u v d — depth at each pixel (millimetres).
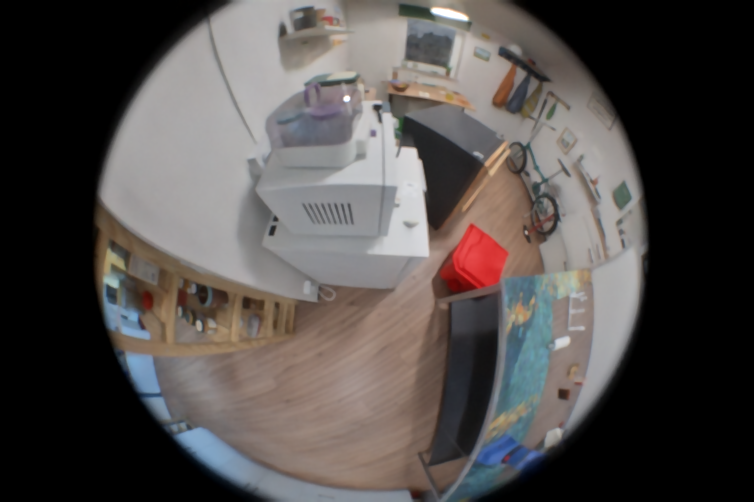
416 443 722
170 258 254
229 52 126
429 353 1109
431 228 1530
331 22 323
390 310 1254
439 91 1418
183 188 202
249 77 264
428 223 1526
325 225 487
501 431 235
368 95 1034
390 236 563
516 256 1412
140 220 94
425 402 927
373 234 533
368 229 502
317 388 985
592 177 556
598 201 509
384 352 1124
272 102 436
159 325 176
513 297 494
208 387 780
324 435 771
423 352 1115
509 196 1735
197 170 232
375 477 474
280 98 472
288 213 427
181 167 181
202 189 262
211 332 460
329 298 1288
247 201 453
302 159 314
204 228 286
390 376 1043
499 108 1505
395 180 330
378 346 1144
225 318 529
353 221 461
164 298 219
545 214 1331
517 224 1569
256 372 987
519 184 1849
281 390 945
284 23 202
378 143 377
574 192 898
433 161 1009
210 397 720
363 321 1221
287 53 358
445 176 1016
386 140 385
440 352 1107
